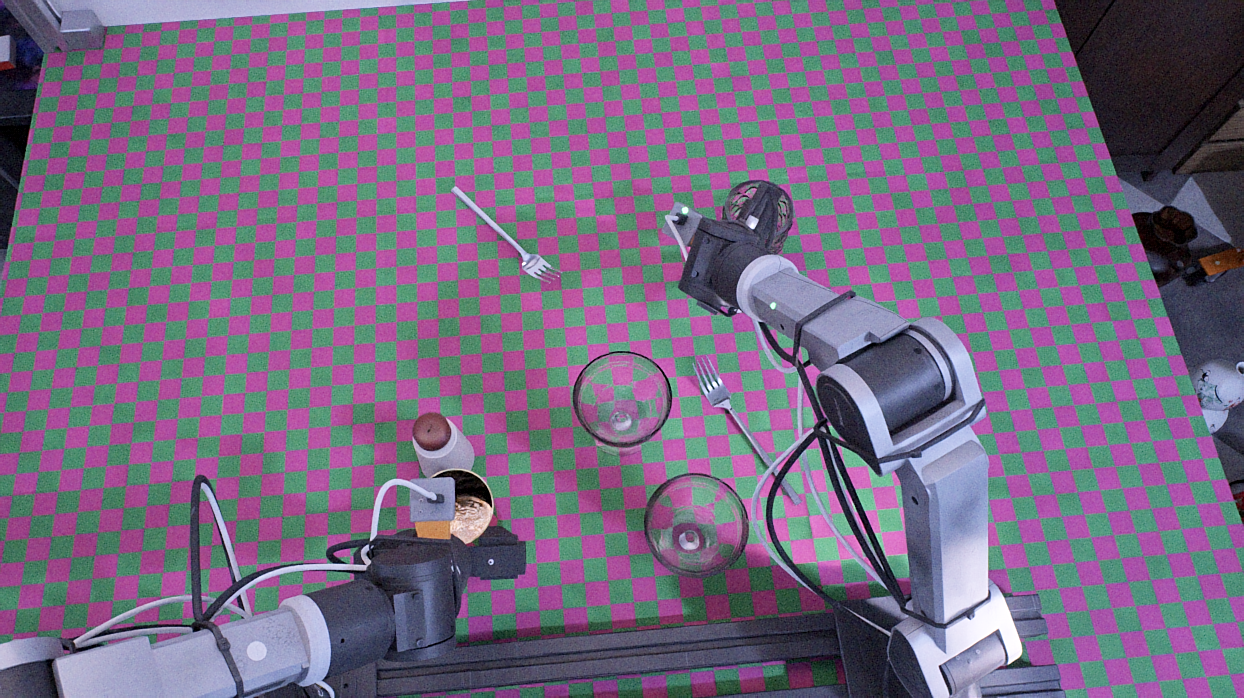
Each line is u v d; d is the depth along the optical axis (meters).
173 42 1.257
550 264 1.121
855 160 1.177
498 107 1.212
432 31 1.262
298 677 0.592
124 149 1.189
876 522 0.996
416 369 1.068
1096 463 1.020
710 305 0.880
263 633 0.574
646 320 1.091
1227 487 1.009
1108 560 0.978
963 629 0.732
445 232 1.139
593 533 0.993
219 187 1.166
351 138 1.194
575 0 1.282
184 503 1.008
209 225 1.144
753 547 0.986
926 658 0.738
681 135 1.193
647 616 0.959
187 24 1.269
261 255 1.128
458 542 0.779
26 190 1.166
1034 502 1.003
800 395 0.710
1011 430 1.035
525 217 1.146
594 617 0.958
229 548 0.735
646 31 1.260
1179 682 0.931
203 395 1.057
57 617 0.961
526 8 1.277
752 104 1.212
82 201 1.159
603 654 0.912
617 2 1.280
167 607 0.965
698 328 1.086
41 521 1.001
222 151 1.187
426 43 1.254
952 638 0.732
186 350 1.079
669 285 1.109
